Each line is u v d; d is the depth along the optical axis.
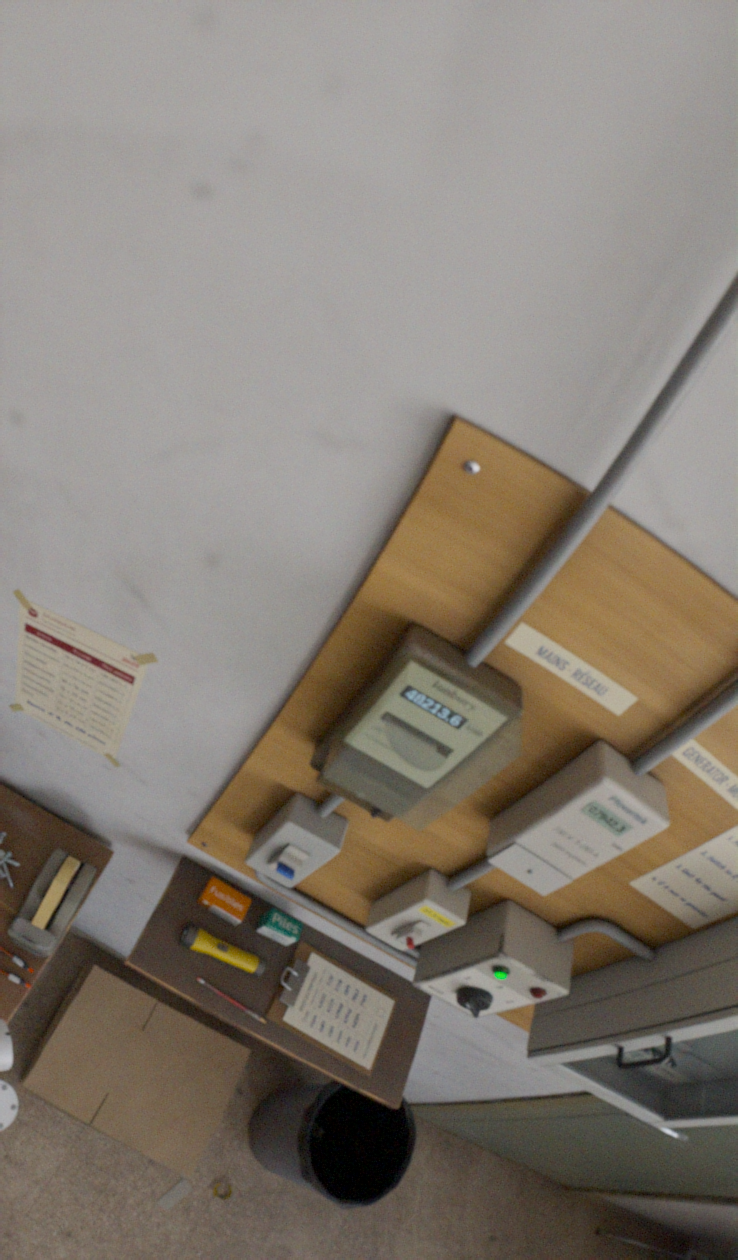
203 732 0.792
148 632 0.717
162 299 0.405
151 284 0.400
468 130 0.185
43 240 0.414
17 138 0.345
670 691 0.314
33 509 0.677
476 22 0.135
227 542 0.554
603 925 0.494
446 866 0.642
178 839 1.046
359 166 0.243
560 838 0.434
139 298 0.415
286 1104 1.365
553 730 0.425
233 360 0.413
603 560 0.304
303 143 0.251
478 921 0.640
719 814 0.325
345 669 0.551
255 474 0.481
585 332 0.225
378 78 0.191
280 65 0.215
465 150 0.195
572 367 0.247
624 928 0.485
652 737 0.348
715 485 0.216
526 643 0.396
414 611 0.456
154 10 0.218
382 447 0.389
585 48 0.112
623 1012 0.464
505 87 0.153
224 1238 1.308
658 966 0.441
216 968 0.946
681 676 0.300
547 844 0.450
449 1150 1.380
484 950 0.592
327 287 0.324
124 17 0.230
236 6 0.195
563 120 0.146
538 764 0.459
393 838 0.673
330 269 0.312
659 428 0.210
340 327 0.341
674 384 0.187
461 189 0.215
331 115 0.226
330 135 0.237
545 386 0.270
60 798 1.207
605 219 0.170
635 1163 0.827
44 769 1.153
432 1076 1.154
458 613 0.427
